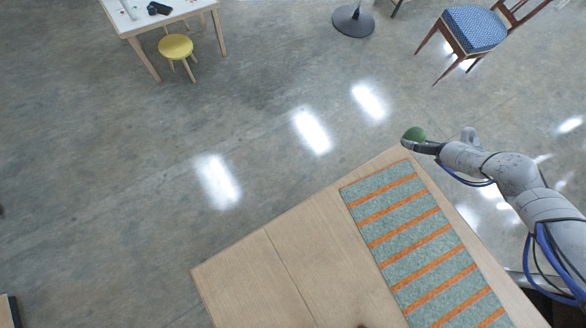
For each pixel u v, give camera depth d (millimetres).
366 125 1999
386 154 896
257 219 1625
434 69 2322
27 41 1914
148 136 1746
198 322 1381
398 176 864
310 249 744
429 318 709
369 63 2252
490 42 1815
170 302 1400
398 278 739
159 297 1402
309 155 1840
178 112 1843
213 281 682
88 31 2016
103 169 1626
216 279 685
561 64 2565
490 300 747
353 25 2364
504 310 741
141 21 1490
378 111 2065
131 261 1451
